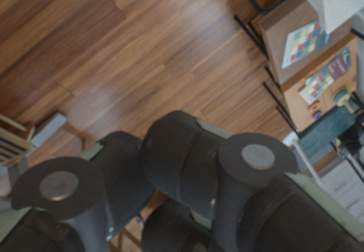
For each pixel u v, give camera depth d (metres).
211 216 0.103
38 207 0.099
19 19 1.515
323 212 0.085
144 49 1.971
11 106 1.786
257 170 0.096
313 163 4.737
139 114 2.317
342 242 0.078
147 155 0.109
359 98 3.017
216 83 2.508
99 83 1.973
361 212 4.718
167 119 0.112
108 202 0.111
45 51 1.677
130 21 1.803
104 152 0.120
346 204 4.810
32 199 0.101
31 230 0.092
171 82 2.265
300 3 1.551
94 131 2.211
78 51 1.767
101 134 2.262
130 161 0.120
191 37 2.090
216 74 2.440
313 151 2.872
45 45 1.656
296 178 0.094
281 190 0.090
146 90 2.199
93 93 1.999
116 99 2.121
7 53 1.590
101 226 0.108
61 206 0.100
